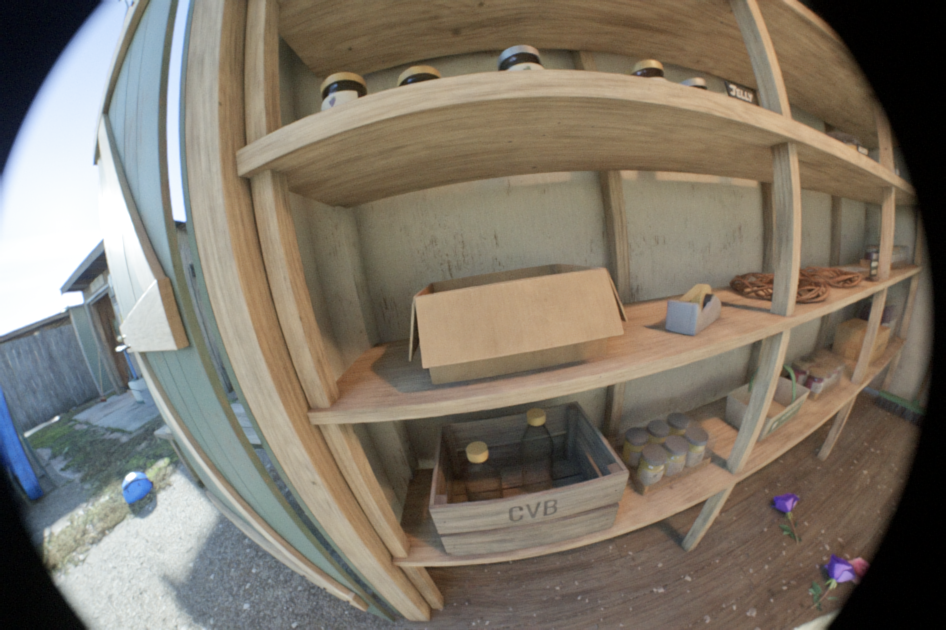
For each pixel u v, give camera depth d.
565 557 0.642
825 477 0.386
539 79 0.196
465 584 0.619
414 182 0.450
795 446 0.585
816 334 0.621
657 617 0.358
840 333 0.498
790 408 0.395
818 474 0.417
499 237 0.576
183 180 0.202
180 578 0.485
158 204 0.195
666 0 0.203
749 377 0.656
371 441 0.638
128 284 0.351
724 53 0.279
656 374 0.669
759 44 0.148
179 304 0.229
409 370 0.415
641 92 0.191
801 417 0.405
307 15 0.231
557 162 0.426
